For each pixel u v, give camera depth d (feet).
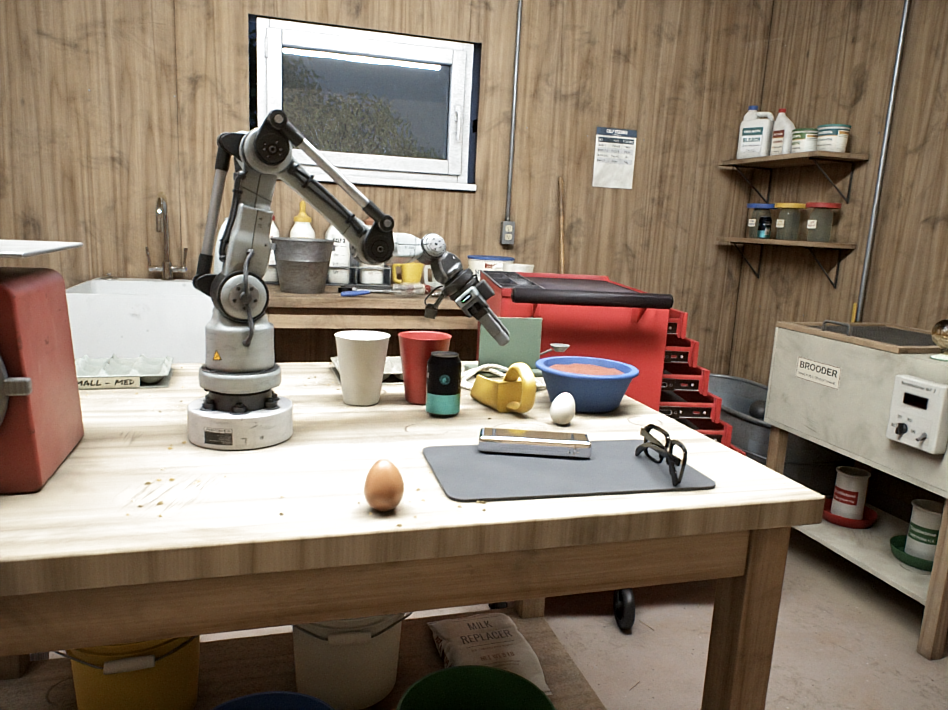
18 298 2.472
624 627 6.738
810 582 7.964
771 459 8.620
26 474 2.553
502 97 10.595
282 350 10.426
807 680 6.193
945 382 6.336
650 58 11.123
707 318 12.356
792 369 8.175
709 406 6.647
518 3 10.307
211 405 3.192
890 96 9.216
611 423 3.888
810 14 10.745
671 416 6.602
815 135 10.100
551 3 10.522
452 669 3.806
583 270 11.518
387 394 4.276
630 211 11.544
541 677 4.811
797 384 8.100
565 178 11.122
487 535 2.534
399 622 4.651
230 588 2.426
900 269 9.251
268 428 3.185
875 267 9.630
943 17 8.644
